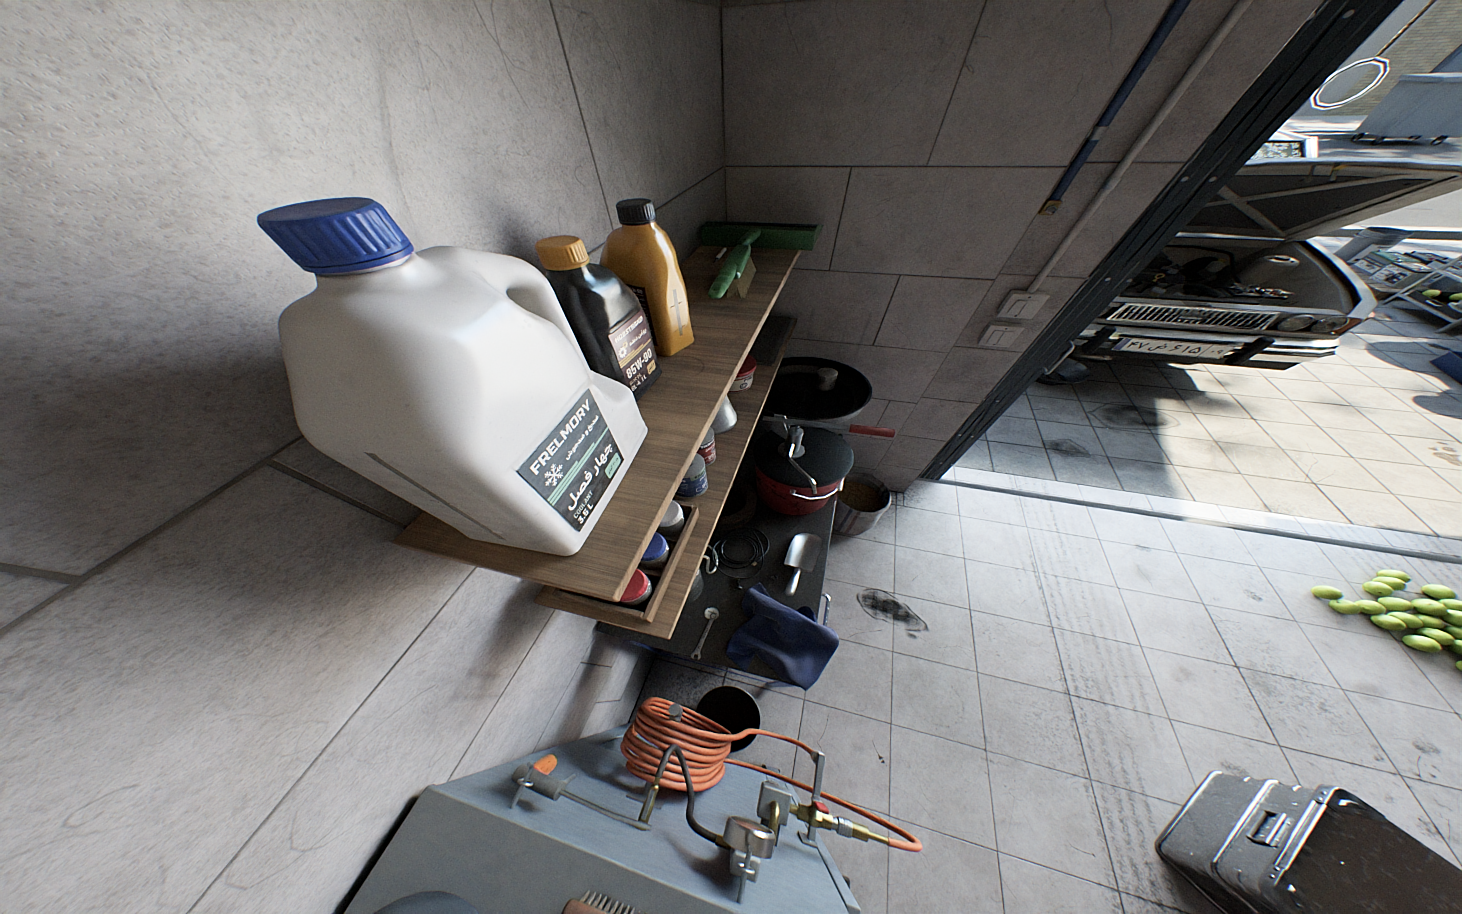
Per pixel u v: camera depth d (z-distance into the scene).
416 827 0.460
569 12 0.417
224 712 0.286
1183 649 1.539
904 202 0.931
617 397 0.375
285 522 0.292
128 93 0.189
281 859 0.352
